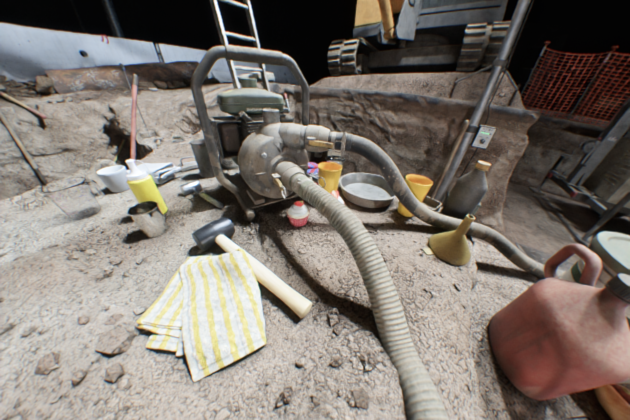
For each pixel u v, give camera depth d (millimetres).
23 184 1739
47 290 295
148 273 383
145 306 324
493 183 1790
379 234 535
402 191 505
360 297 348
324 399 203
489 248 634
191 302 311
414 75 1863
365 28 2425
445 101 1695
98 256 397
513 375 303
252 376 255
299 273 410
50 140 1826
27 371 212
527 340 289
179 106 2359
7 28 2085
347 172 2618
